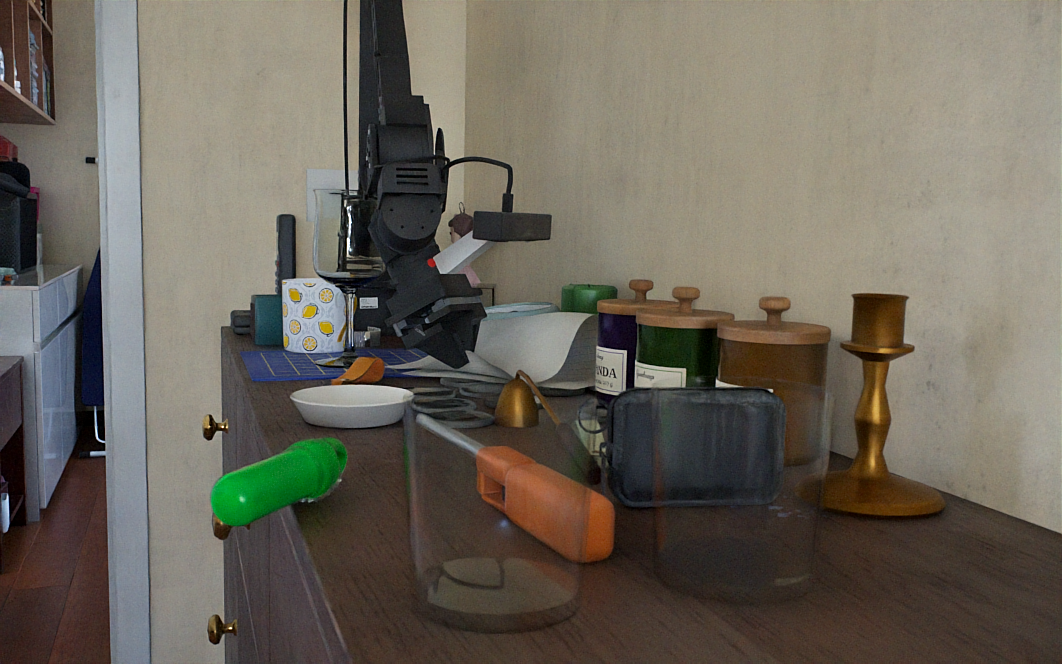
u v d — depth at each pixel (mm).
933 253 651
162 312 1589
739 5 870
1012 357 590
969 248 621
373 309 1431
